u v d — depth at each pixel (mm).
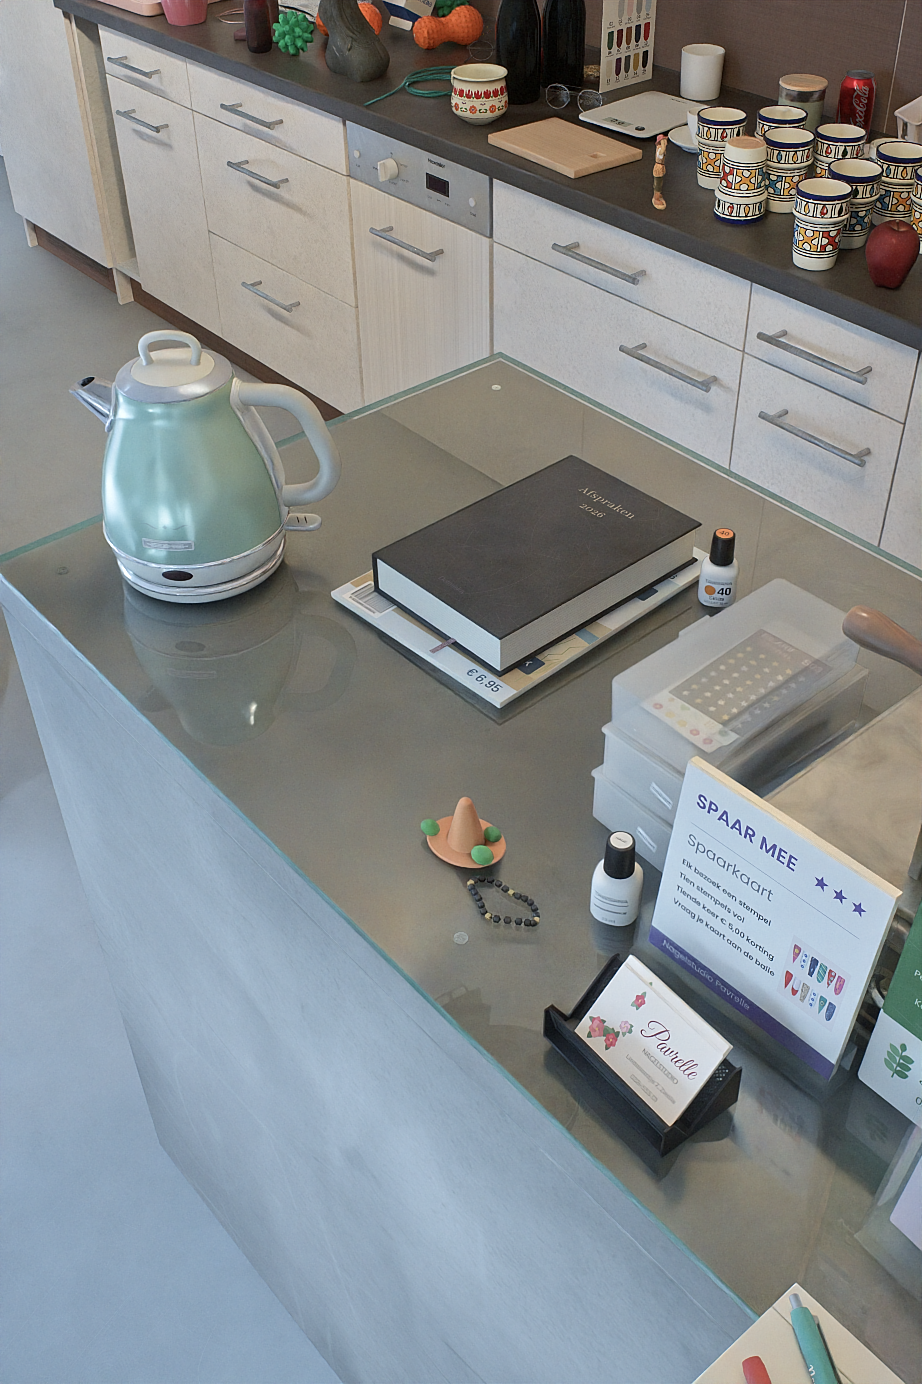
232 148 3102
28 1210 1820
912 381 1952
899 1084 797
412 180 2644
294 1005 1112
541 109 2615
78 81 3572
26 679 1335
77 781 1352
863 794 827
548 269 2452
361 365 3092
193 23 3131
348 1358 1552
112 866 1392
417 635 1152
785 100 2378
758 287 2096
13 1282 1743
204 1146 1654
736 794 787
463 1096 907
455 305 2711
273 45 2988
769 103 2630
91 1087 1966
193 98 3139
